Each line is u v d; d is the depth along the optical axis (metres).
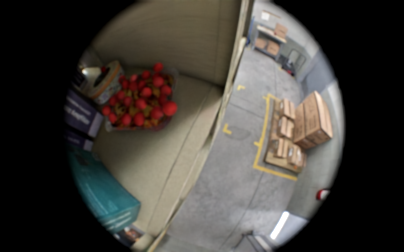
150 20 0.134
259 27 1.793
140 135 0.240
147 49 0.234
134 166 0.213
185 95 0.275
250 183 1.413
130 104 0.217
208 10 0.102
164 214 0.176
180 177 0.210
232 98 1.903
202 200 1.345
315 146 1.147
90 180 0.102
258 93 1.959
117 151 0.223
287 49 2.119
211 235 1.087
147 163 0.217
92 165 0.148
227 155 1.576
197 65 0.252
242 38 0.416
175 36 0.178
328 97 0.901
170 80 0.257
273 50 2.235
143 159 0.220
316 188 0.729
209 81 0.292
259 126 1.723
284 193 1.277
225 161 1.547
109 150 0.223
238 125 1.731
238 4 0.074
